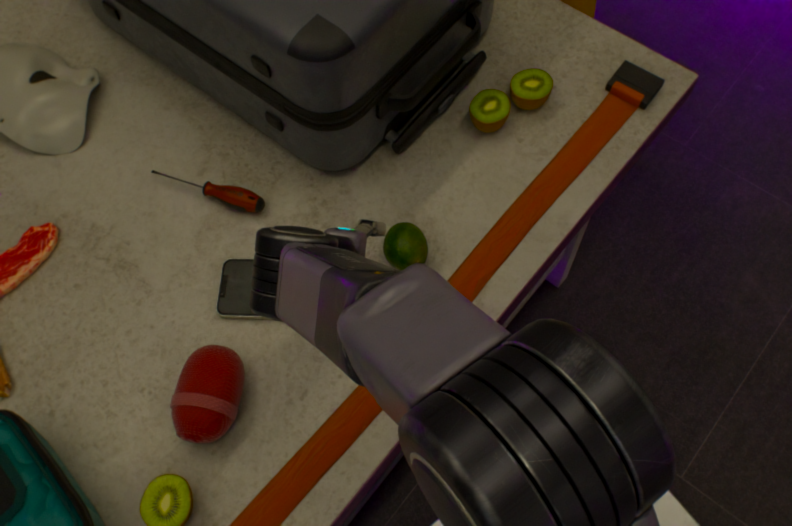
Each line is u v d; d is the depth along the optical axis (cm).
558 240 90.9
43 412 82.4
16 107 96.6
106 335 86.4
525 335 30.2
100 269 90.3
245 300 87.1
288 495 77.4
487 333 32.2
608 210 158.4
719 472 133.6
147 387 83.5
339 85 81.2
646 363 142.9
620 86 99.7
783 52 176.9
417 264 37.0
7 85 97.5
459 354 31.8
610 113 98.9
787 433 136.5
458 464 26.4
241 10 79.8
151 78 103.6
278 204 94.1
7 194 95.4
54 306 88.2
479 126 96.4
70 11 109.5
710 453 135.1
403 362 32.4
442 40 94.2
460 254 90.3
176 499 74.8
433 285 35.5
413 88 95.0
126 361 84.9
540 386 27.7
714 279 150.7
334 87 81.2
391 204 93.8
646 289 149.9
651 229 156.1
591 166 95.7
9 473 70.4
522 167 95.9
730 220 156.7
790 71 174.3
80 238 92.3
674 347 144.3
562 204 93.3
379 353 33.4
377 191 94.7
